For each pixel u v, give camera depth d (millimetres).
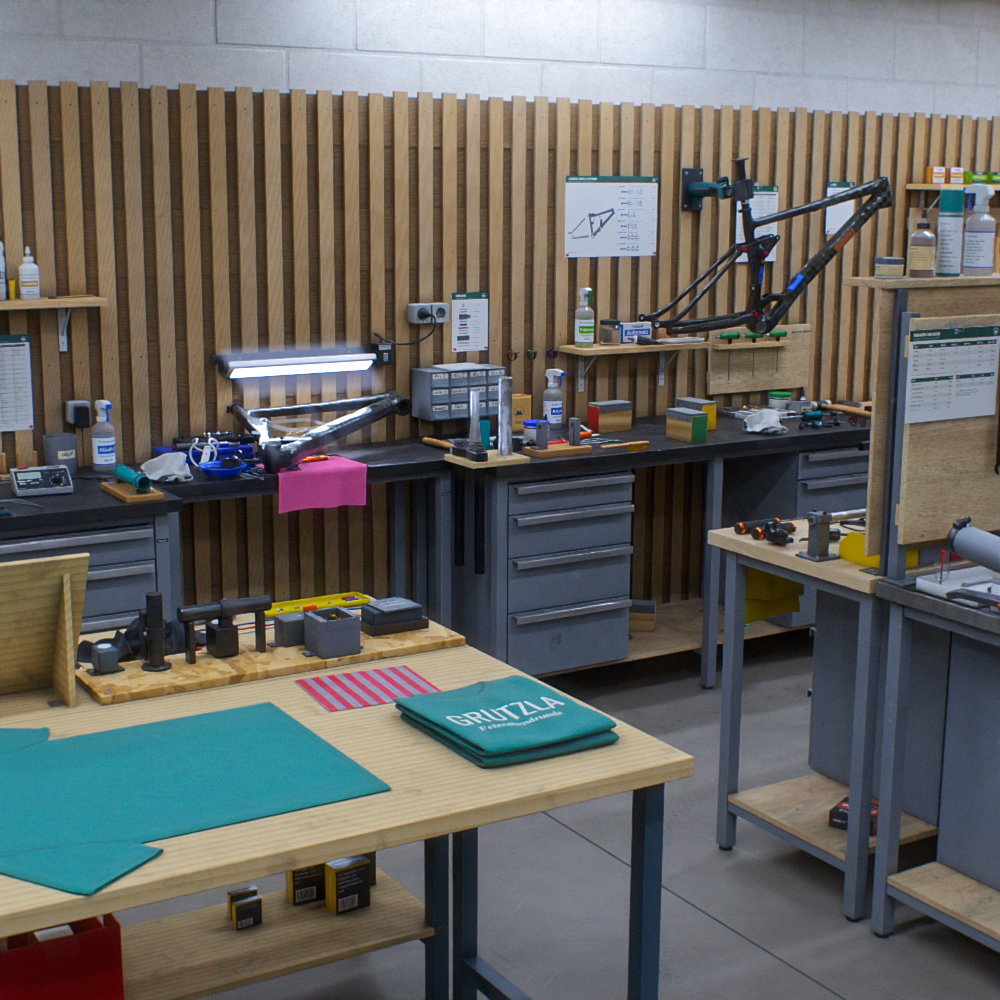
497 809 2469
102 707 2896
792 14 6241
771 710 5513
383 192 5383
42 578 2822
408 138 5413
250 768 2588
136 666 3082
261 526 5362
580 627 5375
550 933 3864
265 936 3378
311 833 2342
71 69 4820
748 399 6408
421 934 3409
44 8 4746
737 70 6148
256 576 5385
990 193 3759
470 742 2640
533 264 5755
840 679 4349
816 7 6298
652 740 2743
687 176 6030
